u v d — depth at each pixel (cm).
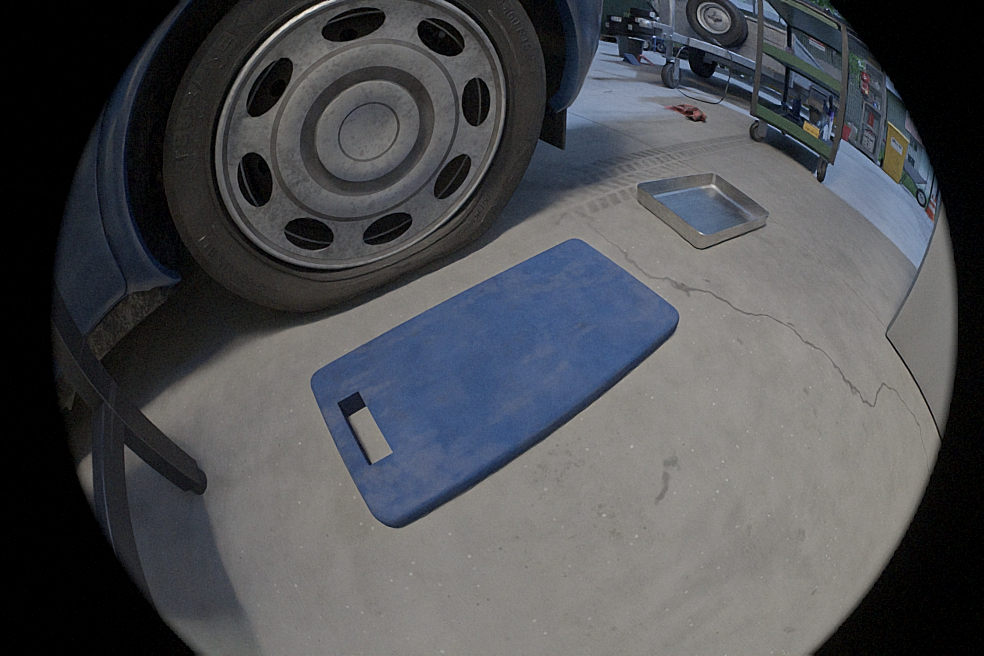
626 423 40.4
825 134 99.2
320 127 35.1
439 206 54.0
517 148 54.5
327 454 38.1
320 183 40.2
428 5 30.9
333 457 37.9
